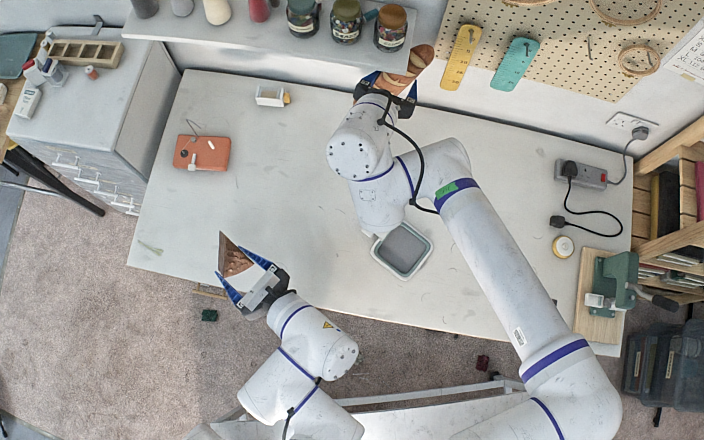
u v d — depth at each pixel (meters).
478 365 2.082
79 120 1.257
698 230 1.121
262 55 1.431
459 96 1.455
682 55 0.969
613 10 0.889
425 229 1.443
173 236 1.421
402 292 1.402
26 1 1.207
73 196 1.889
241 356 2.074
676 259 1.459
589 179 1.455
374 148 0.902
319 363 0.977
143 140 1.429
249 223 1.435
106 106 1.267
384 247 1.427
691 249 1.399
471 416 1.439
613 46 1.005
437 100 1.507
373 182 0.978
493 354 2.099
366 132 0.907
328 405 0.982
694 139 1.208
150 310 2.104
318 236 1.432
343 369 1.016
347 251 1.424
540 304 0.811
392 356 2.090
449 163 0.999
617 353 1.374
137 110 1.345
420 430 1.428
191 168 1.413
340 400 1.849
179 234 1.423
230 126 1.499
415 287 1.406
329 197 1.457
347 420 0.978
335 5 0.977
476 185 0.977
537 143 1.512
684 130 1.242
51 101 1.270
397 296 1.400
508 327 0.834
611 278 1.383
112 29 1.324
